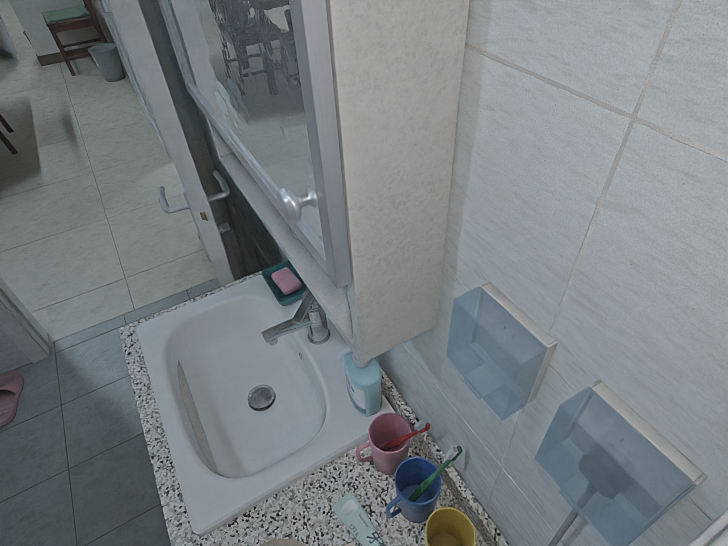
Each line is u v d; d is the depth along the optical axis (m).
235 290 1.164
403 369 0.842
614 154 0.308
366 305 0.531
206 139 1.862
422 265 0.540
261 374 1.129
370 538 0.756
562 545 0.575
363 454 0.874
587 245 0.357
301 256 0.728
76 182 3.120
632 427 0.373
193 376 1.104
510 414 0.562
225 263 1.248
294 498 0.823
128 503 1.627
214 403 1.072
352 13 0.322
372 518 0.795
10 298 1.911
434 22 0.359
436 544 0.759
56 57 4.685
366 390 0.833
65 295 2.367
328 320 1.081
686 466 0.348
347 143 0.384
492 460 0.658
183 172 1.041
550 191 0.369
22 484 1.693
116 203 2.927
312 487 0.835
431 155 0.442
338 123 0.373
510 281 0.459
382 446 0.855
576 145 0.331
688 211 0.280
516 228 0.421
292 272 1.196
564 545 0.571
